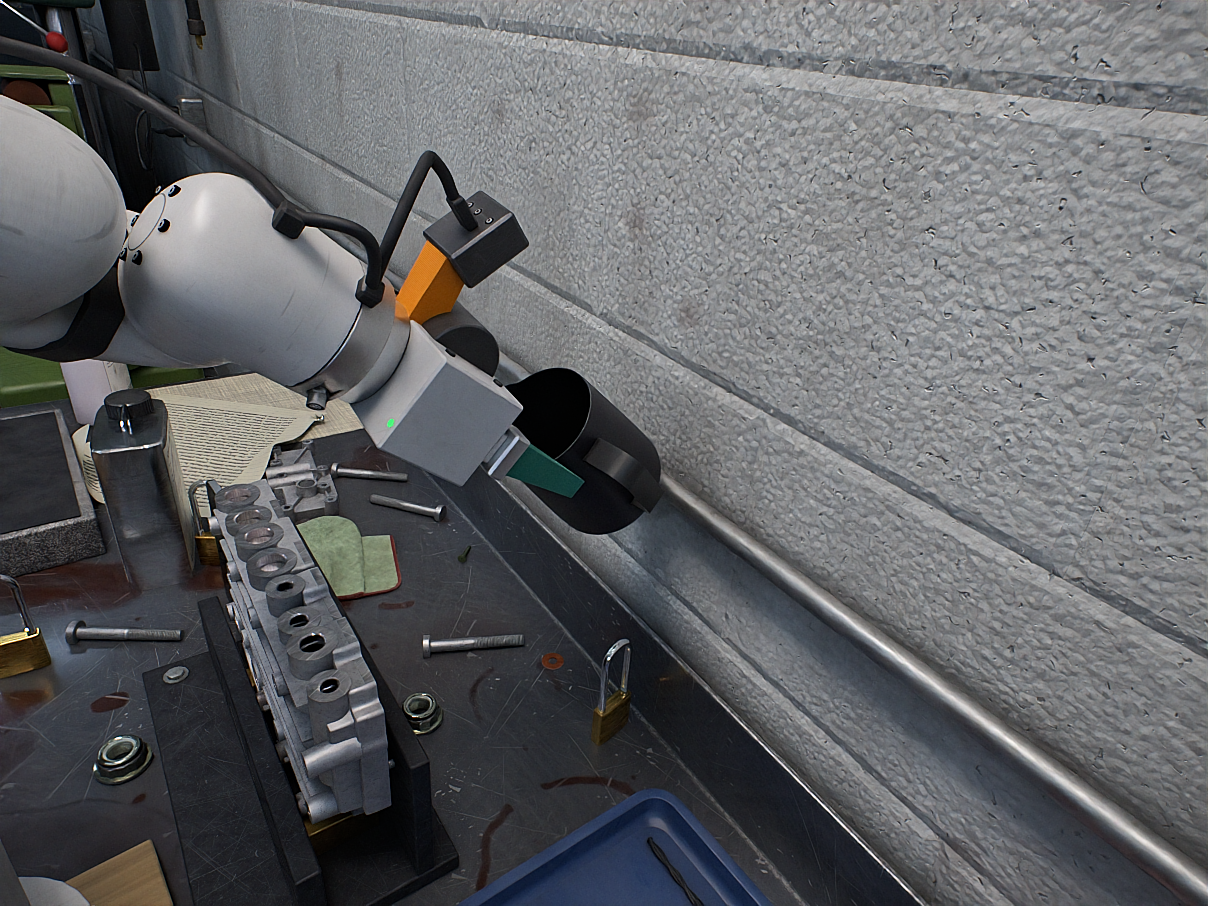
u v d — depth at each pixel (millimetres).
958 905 482
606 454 487
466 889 572
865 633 467
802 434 499
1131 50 310
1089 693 382
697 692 635
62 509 853
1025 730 415
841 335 453
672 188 545
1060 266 348
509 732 696
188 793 608
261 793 562
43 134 280
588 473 513
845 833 526
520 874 561
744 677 606
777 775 572
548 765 669
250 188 349
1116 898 397
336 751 475
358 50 961
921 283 404
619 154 585
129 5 1681
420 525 961
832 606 486
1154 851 356
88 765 641
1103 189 328
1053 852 419
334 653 489
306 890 499
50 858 574
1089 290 340
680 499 587
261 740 582
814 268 459
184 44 1806
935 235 392
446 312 429
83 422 1105
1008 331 373
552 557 801
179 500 812
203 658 728
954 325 394
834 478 483
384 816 601
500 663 768
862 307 437
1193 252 308
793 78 442
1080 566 372
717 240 520
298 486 970
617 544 723
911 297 411
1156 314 322
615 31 558
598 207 624
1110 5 312
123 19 1686
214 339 356
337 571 846
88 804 612
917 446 428
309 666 482
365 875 560
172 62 1979
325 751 474
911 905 491
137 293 345
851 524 480
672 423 607
